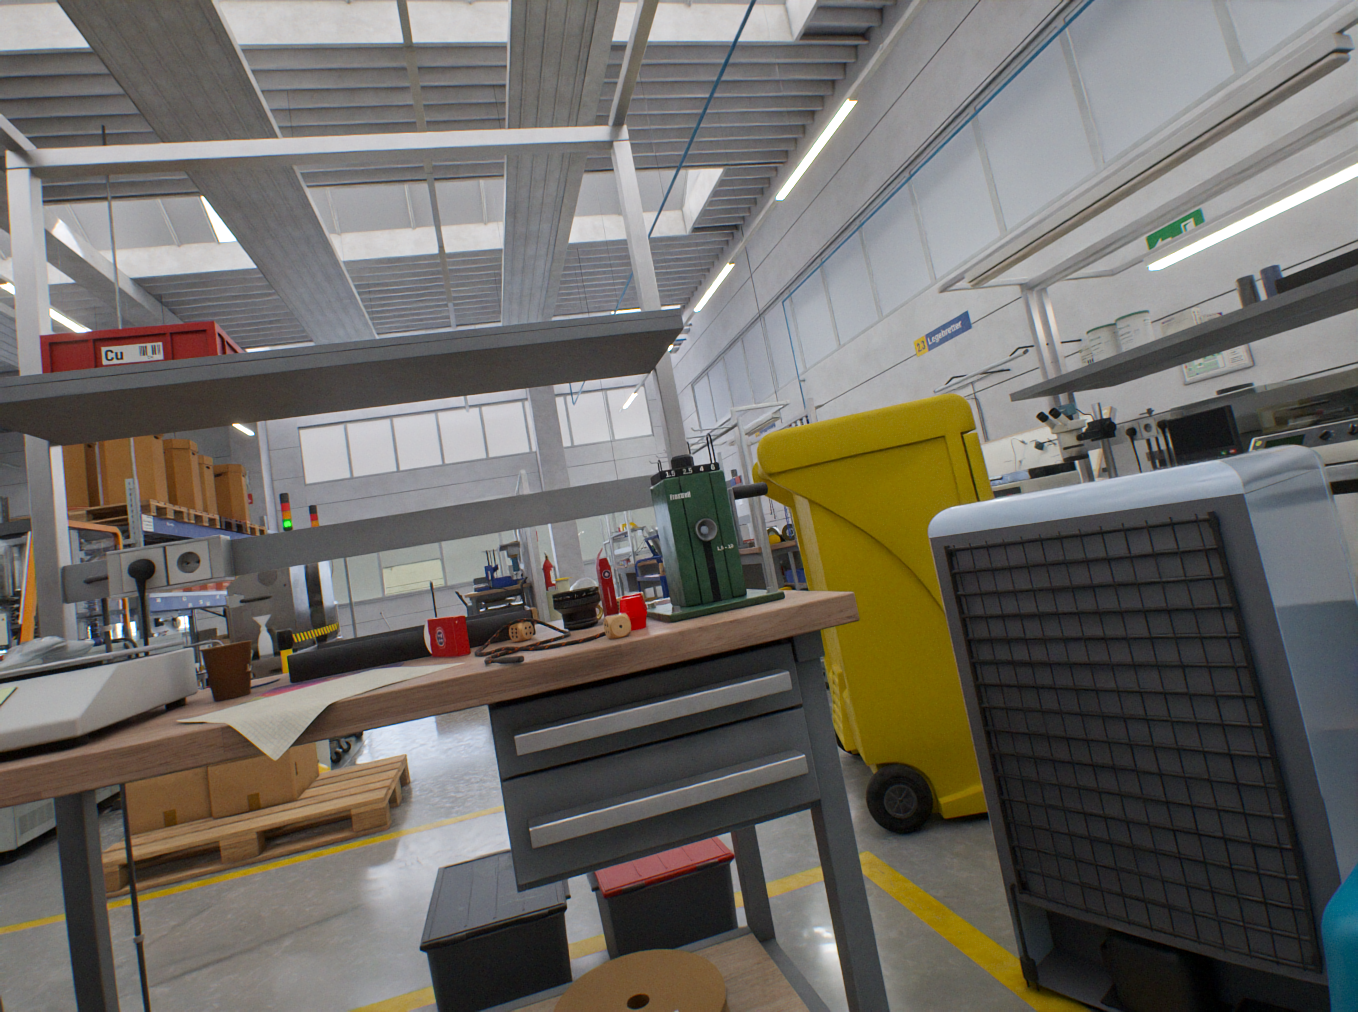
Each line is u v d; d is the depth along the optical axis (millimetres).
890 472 2219
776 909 1820
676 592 1098
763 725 943
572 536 14735
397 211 10007
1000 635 1354
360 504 14430
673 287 13435
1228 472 1049
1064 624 1253
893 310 7769
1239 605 1042
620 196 1619
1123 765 1179
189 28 4635
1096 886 1227
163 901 2640
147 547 1246
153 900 2667
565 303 13448
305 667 1112
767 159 9423
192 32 4671
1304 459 1270
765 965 1265
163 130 5524
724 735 929
